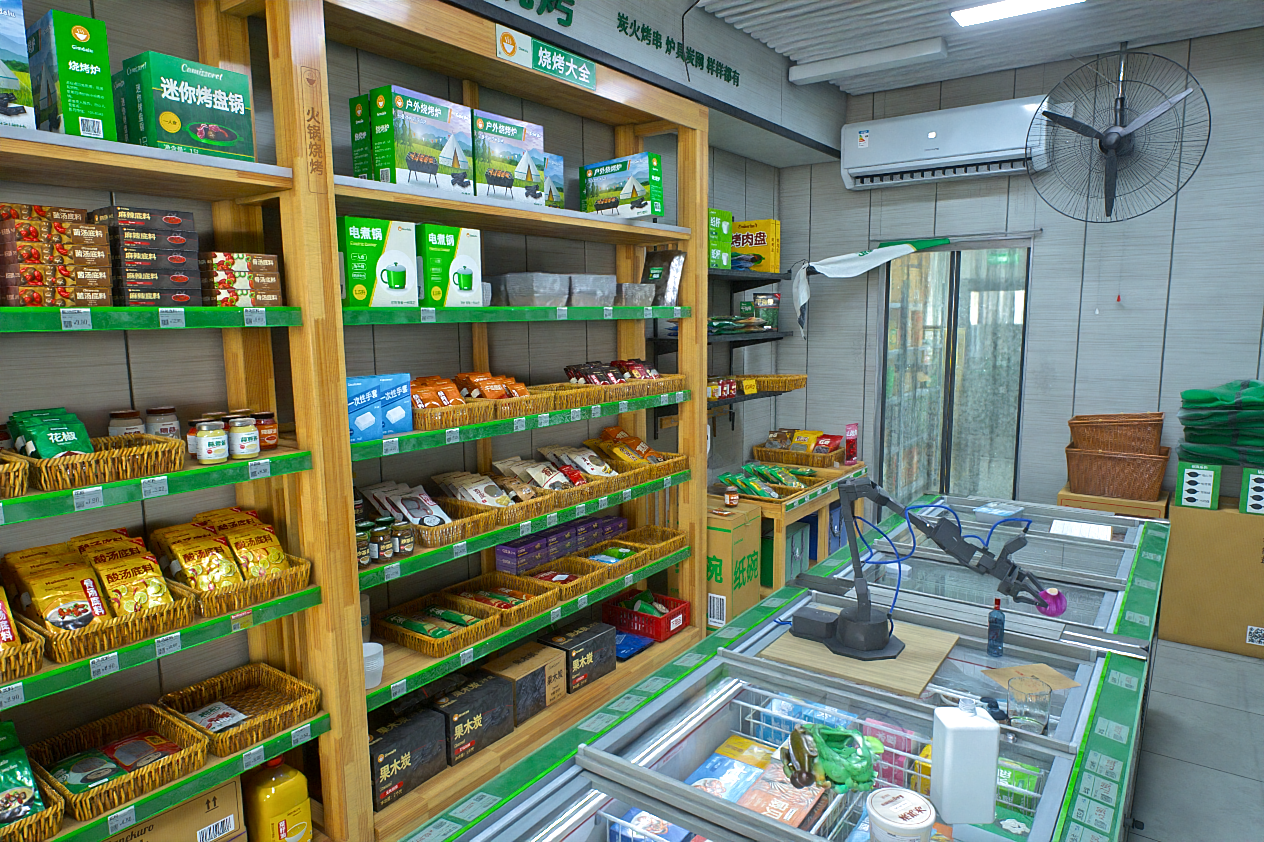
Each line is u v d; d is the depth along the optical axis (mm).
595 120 3800
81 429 1880
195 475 1966
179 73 1875
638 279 4003
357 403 2351
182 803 2054
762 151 4876
